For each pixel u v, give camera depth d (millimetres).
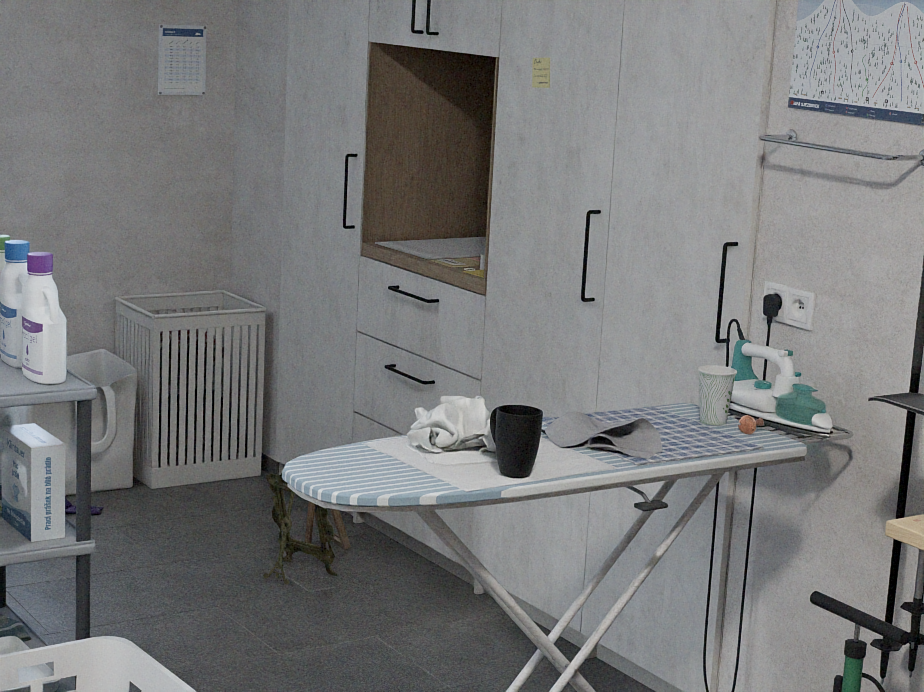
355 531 5431
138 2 5762
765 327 3852
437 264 4978
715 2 3885
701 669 4090
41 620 4576
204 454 5896
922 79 3420
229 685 4229
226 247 6119
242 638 4526
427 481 3043
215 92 5976
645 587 4247
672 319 4088
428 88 5316
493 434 3145
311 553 5046
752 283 3878
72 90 5701
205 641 4493
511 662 4462
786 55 3737
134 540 5239
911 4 3431
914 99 3440
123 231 5898
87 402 3769
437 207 5421
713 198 3937
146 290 5988
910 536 2908
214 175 6038
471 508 4887
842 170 3622
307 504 5676
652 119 4098
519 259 4601
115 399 5564
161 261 5996
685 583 4117
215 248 6097
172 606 4723
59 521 3849
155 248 5974
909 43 3443
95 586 4842
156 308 5985
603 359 4324
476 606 4843
